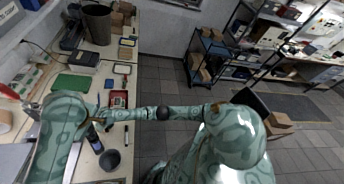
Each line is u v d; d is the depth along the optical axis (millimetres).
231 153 272
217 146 294
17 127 724
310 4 2387
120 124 866
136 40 1558
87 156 717
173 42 2647
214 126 300
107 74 1091
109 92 992
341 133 2857
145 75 2466
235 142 272
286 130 1994
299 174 2018
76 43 1203
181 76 2702
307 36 2933
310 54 2609
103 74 1080
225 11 2302
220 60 2763
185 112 676
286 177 1934
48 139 280
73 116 300
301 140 2452
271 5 1884
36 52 951
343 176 2201
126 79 1088
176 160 605
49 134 280
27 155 555
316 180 2031
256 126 286
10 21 561
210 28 2508
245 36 2316
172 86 2467
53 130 281
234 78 2921
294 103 3115
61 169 300
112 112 620
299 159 2184
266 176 391
